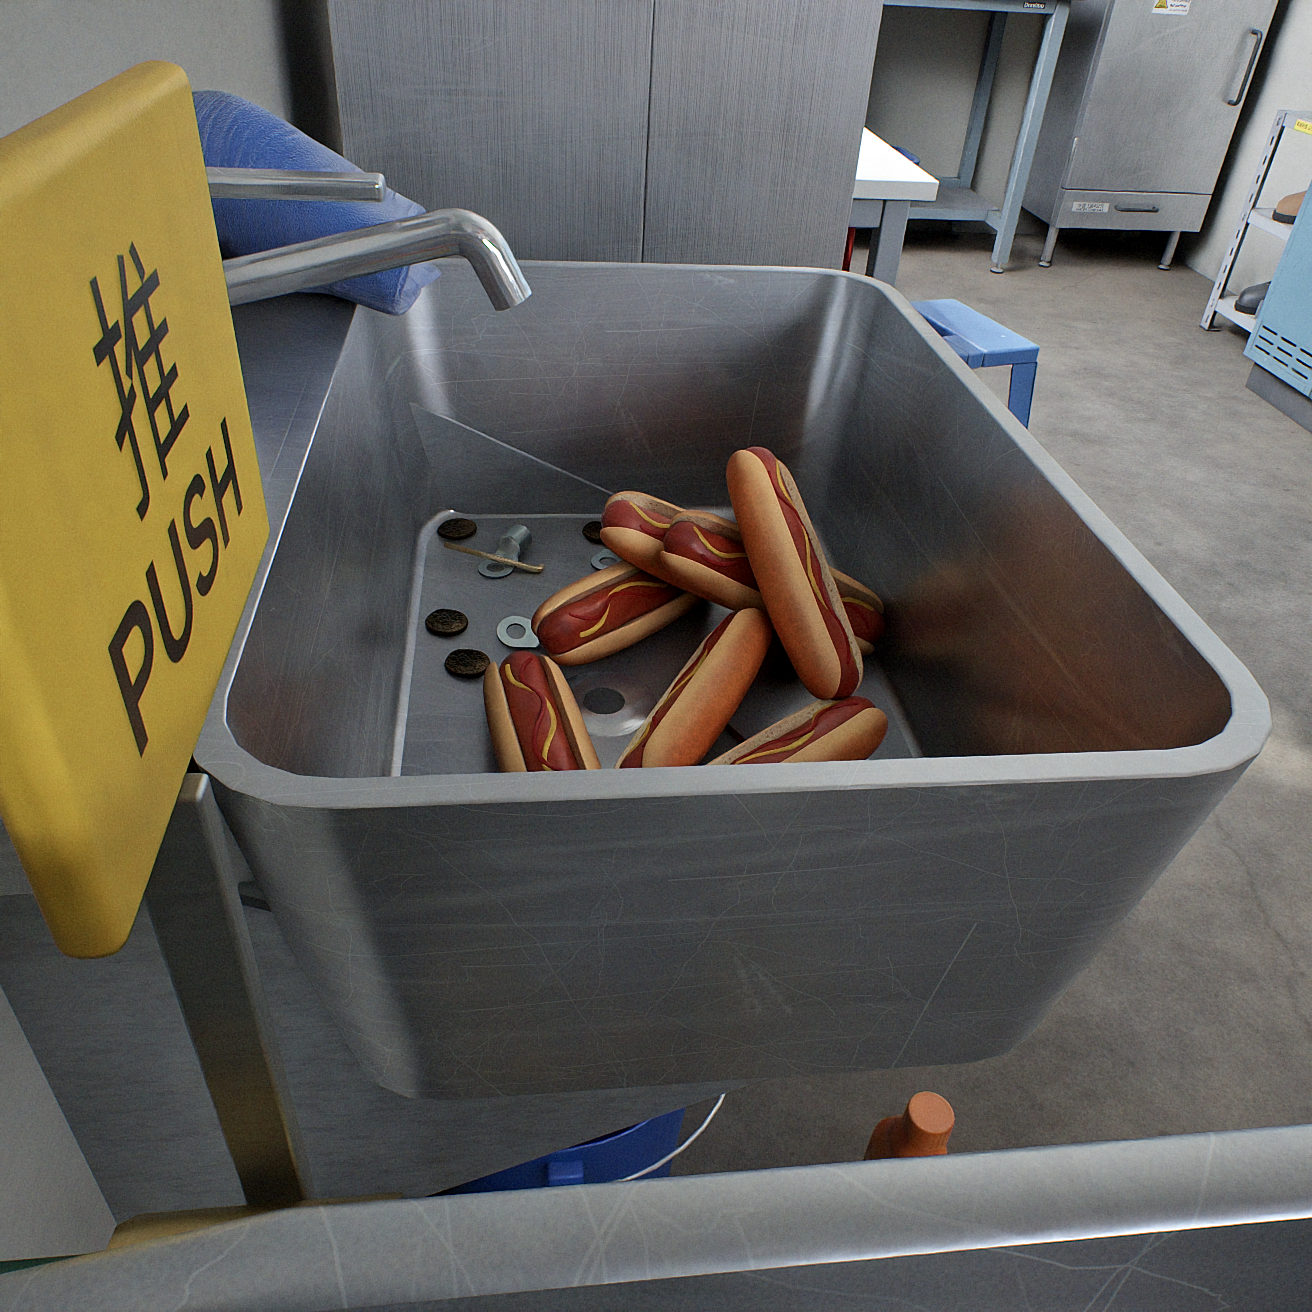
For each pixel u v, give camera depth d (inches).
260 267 17.05
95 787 4.56
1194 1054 48.35
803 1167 2.70
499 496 29.60
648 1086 17.21
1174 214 146.10
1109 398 112.20
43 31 16.02
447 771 21.44
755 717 23.38
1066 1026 49.17
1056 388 113.65
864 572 26.74
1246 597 81.03
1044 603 18.51
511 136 31.97
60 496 4.28
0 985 14.08
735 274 27.61
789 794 11.93
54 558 4.21
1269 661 74.23
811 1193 2.62
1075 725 17.35
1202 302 141.71
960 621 21.52
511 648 24.93
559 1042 15.18
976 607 20.90
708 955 14.03
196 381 6.13
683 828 12.15
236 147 21.16
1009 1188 2.66
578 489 29.75
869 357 27.40
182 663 5.77
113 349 4.84
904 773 12.20
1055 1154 2.74
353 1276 2.41
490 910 12.83
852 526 27.77
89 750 4.51
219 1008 6.82
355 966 13.48
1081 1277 2.67
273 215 21.75
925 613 23.14
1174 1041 48.85
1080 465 98.40
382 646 22.42
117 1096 15.79
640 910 13.16
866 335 27.59
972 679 20.86
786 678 24.59
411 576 26.87
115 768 4.79
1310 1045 49.09
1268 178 138.85
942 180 156.79
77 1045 14.99
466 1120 17.20
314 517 17.85
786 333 28.53
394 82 30.79
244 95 28.10
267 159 21.29
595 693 23.70
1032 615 18.86
